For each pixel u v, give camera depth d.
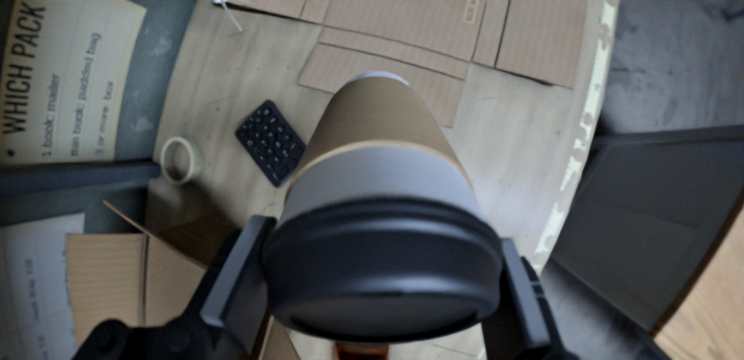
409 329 0.076
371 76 0.111
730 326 0.325
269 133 0.440
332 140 0.074
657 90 1.024
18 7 0.181
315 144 0.080
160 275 0.389
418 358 0.457
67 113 0.305
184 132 0.486
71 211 0.357
